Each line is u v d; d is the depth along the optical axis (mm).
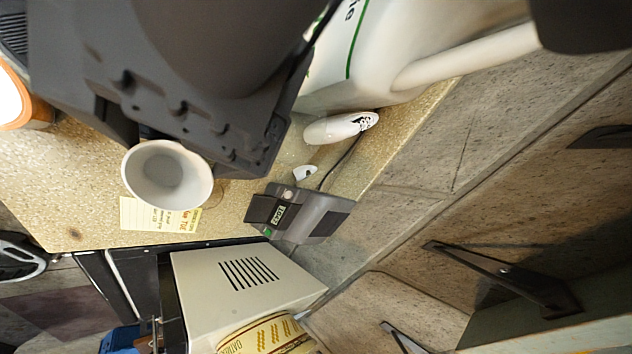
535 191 191
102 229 239
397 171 296
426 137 260
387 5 105
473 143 223
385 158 294
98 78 54
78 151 170
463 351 168
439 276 267
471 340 174
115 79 52
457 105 230
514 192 202
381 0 106
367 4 111
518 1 111
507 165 204
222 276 329
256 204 271
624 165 154
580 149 169
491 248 222
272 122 92
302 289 329
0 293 1042
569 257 180
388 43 121
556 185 181
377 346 365
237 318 242
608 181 160
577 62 165
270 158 104
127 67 52
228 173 120
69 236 227
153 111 63
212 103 65
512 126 198
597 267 169
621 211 157
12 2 80
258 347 229
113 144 178
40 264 879
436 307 275
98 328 1765
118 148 182
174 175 222
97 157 180
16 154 154
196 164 159
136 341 893
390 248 324
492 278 183
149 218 256
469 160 228
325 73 151
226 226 343
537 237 194
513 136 198
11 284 1030
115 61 50
